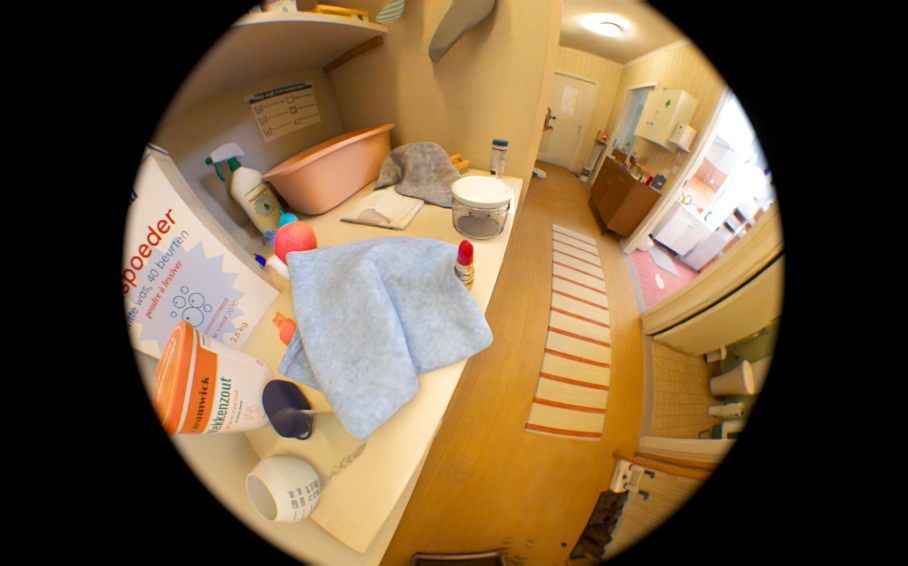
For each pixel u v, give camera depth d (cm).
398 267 16.8
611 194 135.9
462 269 14.8
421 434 10.1
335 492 5.1
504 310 108.1
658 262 130.8
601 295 110.0
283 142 26.9
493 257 21.8
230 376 5.6
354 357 11.1
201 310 6.6
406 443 9.5
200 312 6.5
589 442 49.8
